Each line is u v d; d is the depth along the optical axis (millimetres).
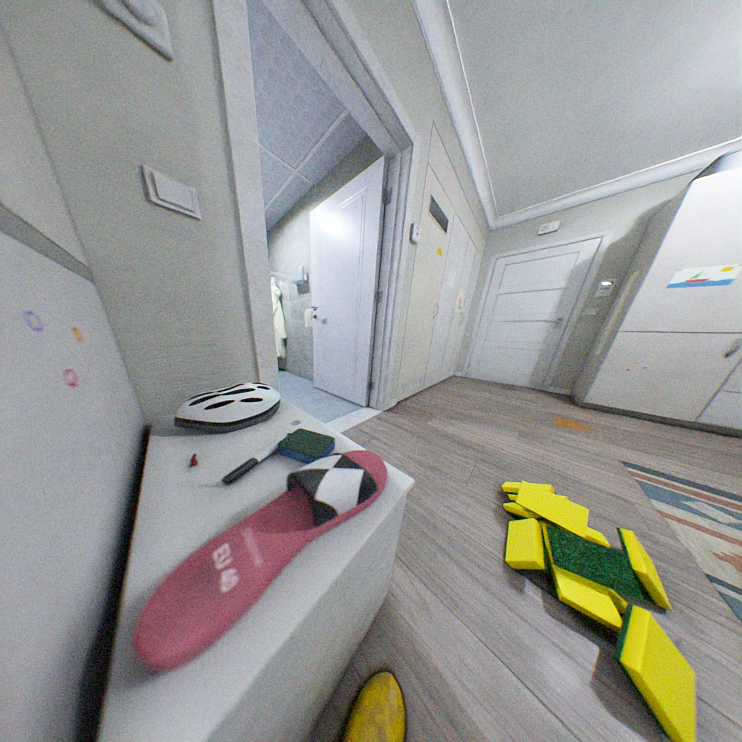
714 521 597
